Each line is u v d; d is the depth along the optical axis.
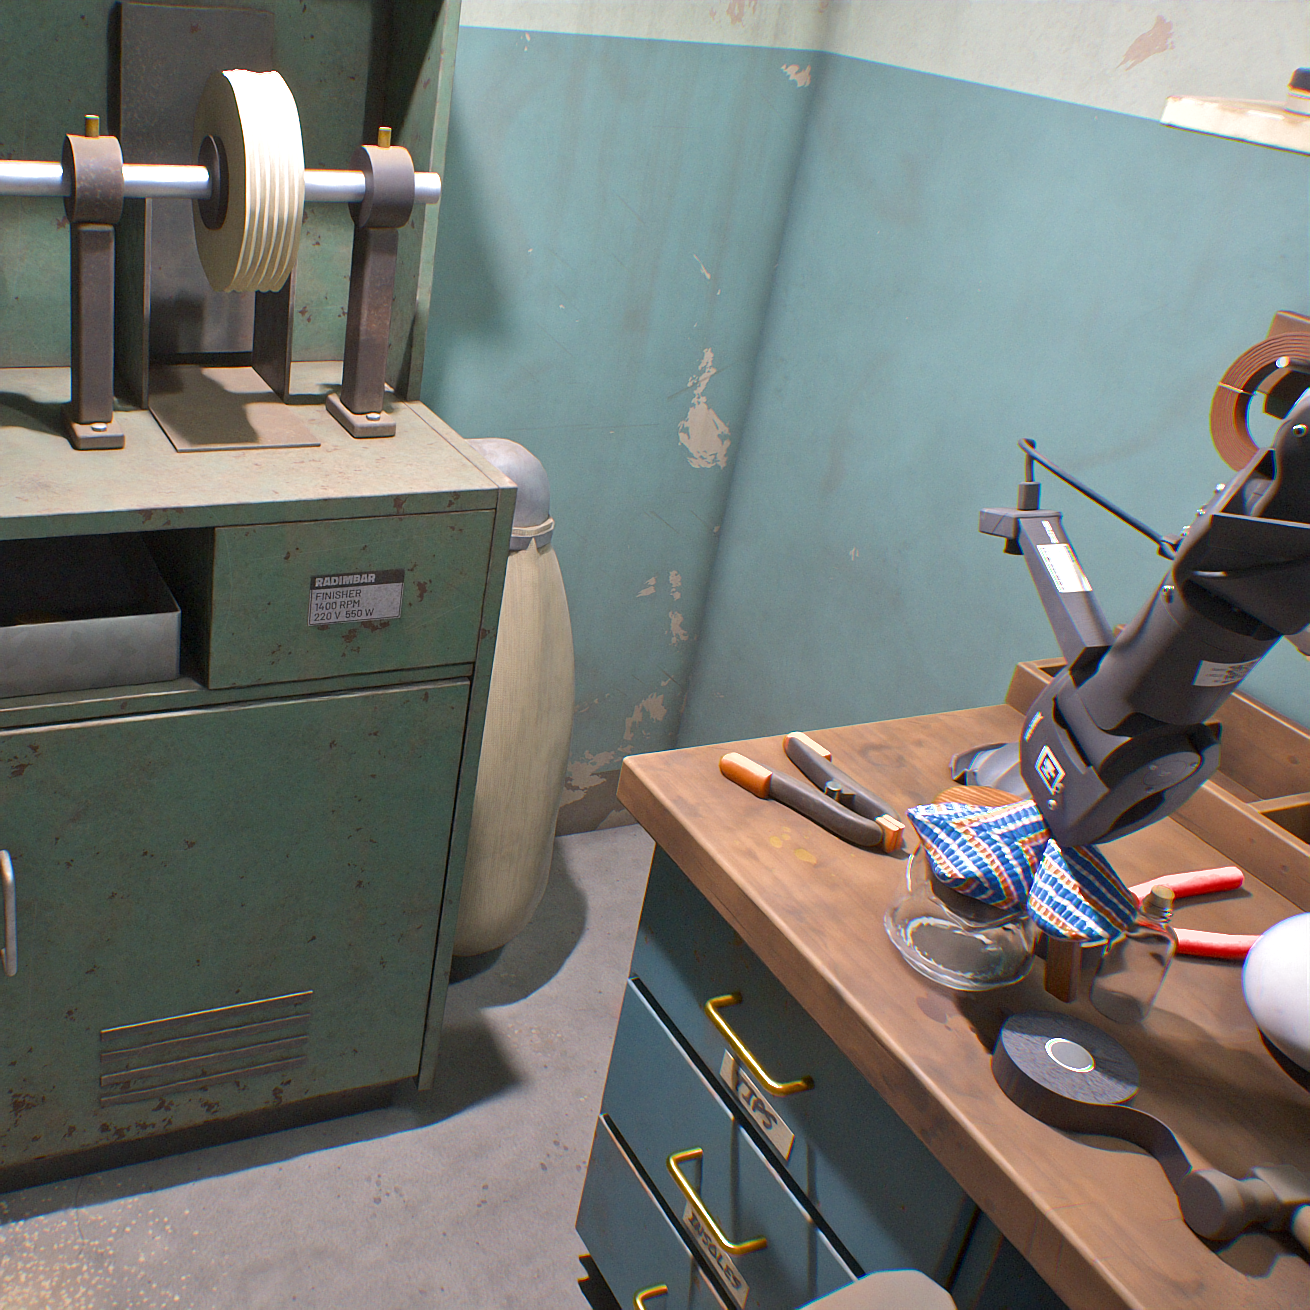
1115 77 1.391
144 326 1.370
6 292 1.447
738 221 1.844
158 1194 1.548
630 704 2.150
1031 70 1.484
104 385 1.296
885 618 1.758
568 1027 1.840
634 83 1.707
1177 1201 0.857
